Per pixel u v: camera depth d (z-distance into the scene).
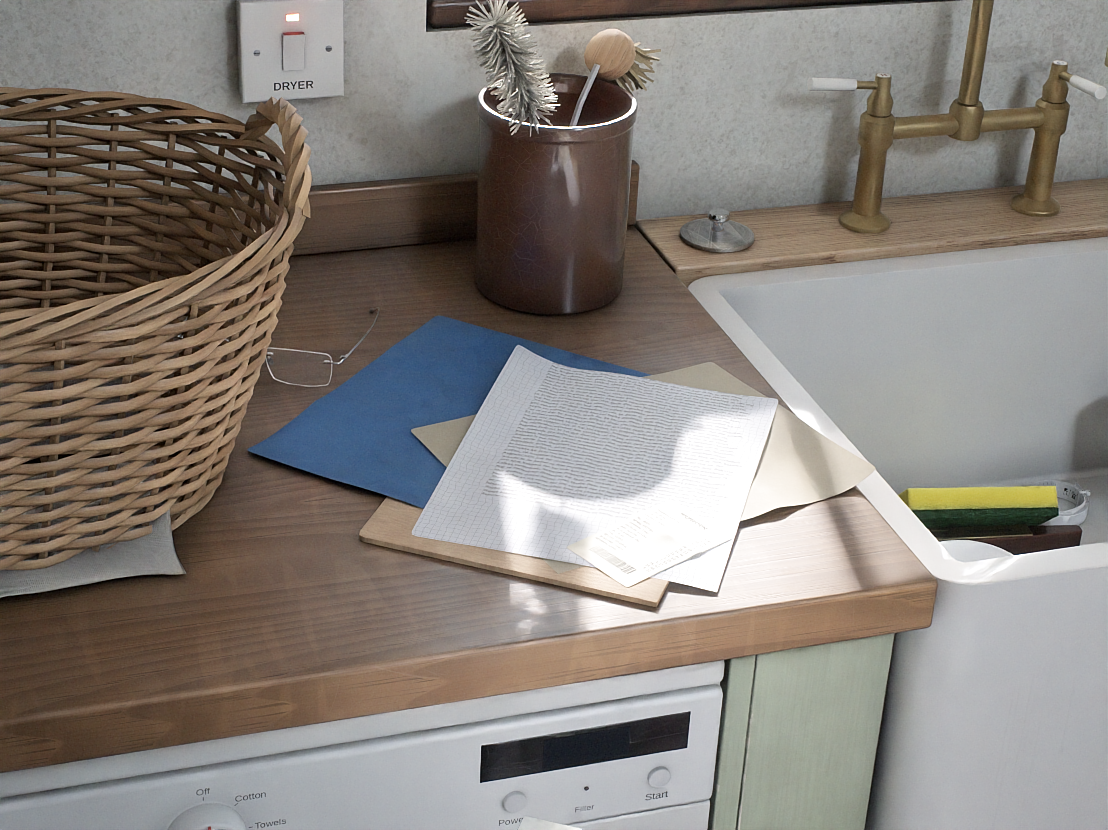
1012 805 1.553
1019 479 2.040
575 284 1.728
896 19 1.916
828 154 1.964
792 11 1.879
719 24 1.862
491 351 1.675
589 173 1.682
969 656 1.461
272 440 1.536
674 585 1.392
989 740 1.510
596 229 1.712
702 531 1.444
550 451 1.530
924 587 1.410
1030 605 1.454
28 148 1.546
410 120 1.814
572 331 1.719
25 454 1.276
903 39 1.929
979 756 1.515
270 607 1.348
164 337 1.285
